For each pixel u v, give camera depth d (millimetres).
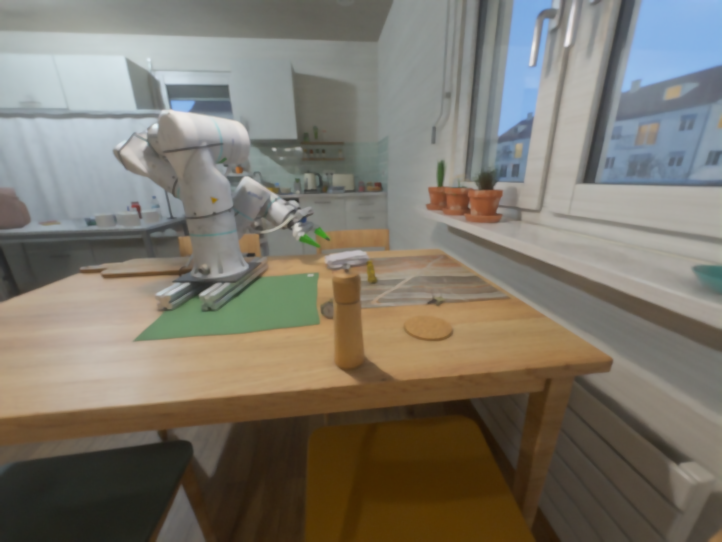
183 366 508
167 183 966
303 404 513
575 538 700
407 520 525
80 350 563
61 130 2520
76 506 558
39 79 2629
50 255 2870
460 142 1348
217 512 961
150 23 2675
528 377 492
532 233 770
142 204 2776
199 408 437
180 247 1409
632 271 459
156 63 2969
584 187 709
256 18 2626
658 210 553
